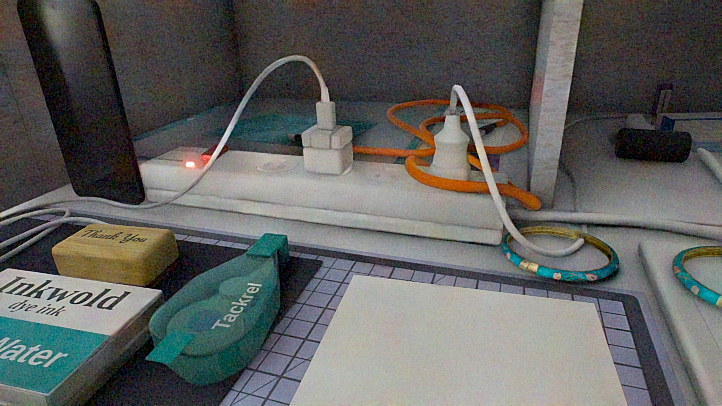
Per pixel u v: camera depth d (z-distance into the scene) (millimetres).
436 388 194
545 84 328
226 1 740
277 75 779
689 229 307
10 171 448
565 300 247
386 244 315
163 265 268
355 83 741
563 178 418
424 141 535
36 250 310
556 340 219
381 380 199
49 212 368
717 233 301
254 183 348
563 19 308
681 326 214
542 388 192
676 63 594
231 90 778
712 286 240
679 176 415
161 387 196
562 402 186
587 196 380
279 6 730
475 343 218
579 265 284
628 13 589
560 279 258
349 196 326
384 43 701
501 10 633
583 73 632
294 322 237
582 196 380
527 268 268
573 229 328
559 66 320
